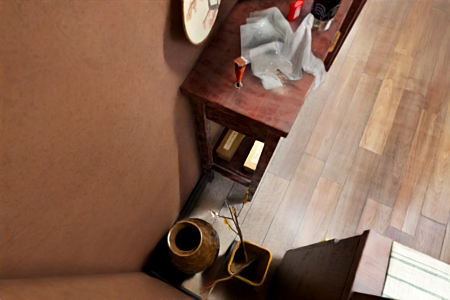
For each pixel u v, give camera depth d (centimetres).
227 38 71.0
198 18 51.2
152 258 118.9
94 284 62.0
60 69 33.7
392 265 50.0
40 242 44.9
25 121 32.5
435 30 178.6
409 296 48.2
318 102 159.4
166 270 127.1
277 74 66.7
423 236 131.7
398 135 151.2
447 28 179.1
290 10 70.6
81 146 43.6
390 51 172.6
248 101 64.0
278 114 62.7
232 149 116.0
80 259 60.0
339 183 141.6
